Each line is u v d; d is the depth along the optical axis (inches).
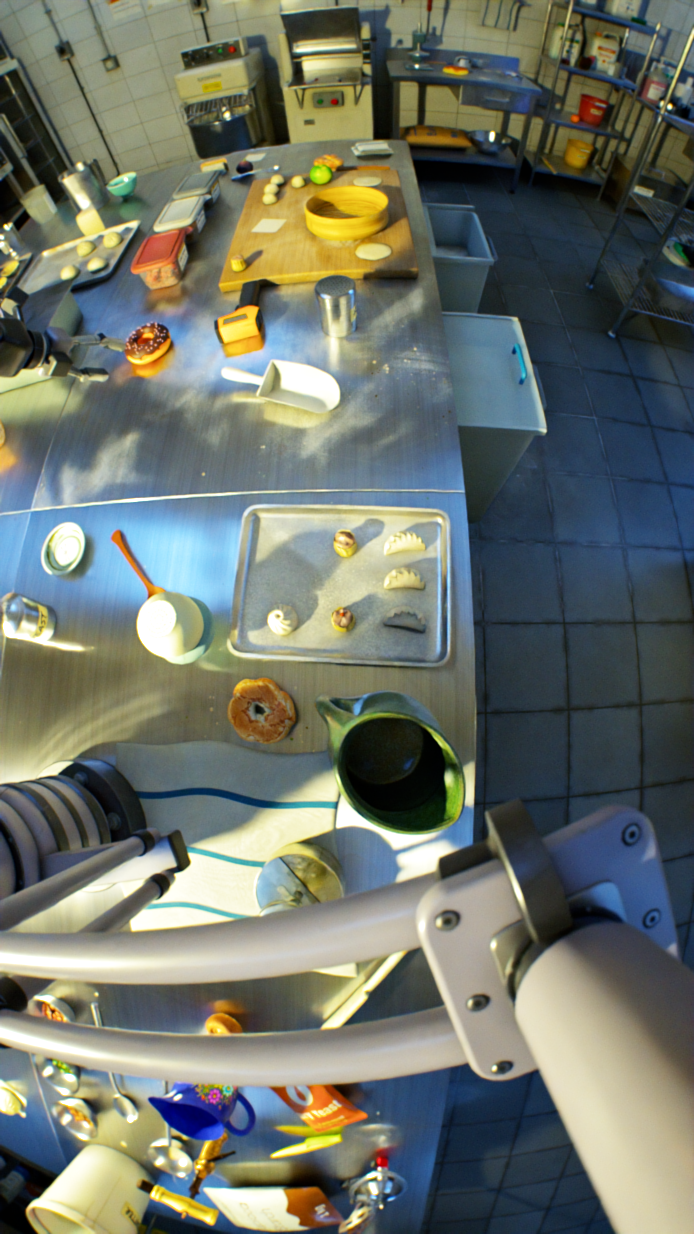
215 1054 3.23
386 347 27.72
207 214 35.10
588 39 41.52
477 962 2.76
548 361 64.12
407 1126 14.68
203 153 66.79
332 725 14.73
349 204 31.31
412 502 24.54
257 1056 3.14
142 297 31.61
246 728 20.90
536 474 58.73
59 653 23.64
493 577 55.35
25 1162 17.73
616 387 62.30
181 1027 17.40
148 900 11.10
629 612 52.90
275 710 21.05
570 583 54.47
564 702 50.73
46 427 28.41
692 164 66.08
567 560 55.28
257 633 23.06
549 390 62.49
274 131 80.03
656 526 55.68
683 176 71.41
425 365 27.11
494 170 84.92
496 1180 29.17
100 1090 15.53
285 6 42.64
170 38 46.81
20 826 13.38
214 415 27.08
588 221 76.95
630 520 56.16
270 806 20.86
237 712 21.14
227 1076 3.01
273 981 18.26
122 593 24.32
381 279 29.84
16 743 22.35
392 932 3.16
